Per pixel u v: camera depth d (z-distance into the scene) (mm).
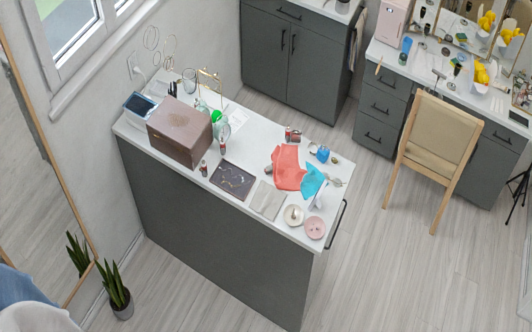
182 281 2664
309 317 2545
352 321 2528
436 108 2255
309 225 1849
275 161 1998
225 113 2212
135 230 2693
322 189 1827
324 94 3138
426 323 2508
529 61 2523
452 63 2640
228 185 1957
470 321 2502
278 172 1973
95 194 2193
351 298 2611
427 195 3038
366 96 2912
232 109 2228
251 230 2002
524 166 2980
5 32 1388
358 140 3191
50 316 1125
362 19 2810
